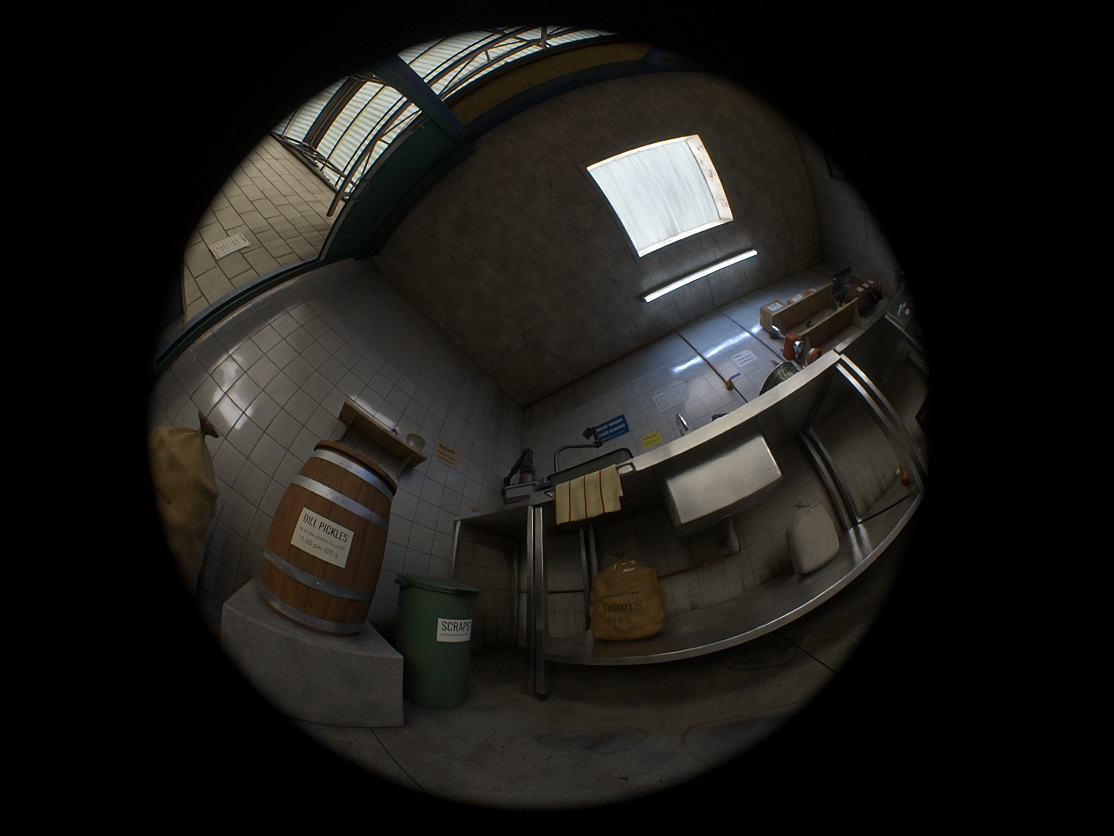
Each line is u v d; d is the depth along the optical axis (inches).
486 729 6.06
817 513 12.25
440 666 12.58
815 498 18.48
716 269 49.88
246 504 10.94
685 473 26.57
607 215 45.62
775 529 22.89
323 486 14.16
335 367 34.55
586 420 75.56
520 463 66.80
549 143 28.29
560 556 51.08
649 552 38.94
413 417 50.90
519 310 71.00
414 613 16.43
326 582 9.55
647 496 39.29
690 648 10.57
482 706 10.35
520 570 54.54
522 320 73.87
